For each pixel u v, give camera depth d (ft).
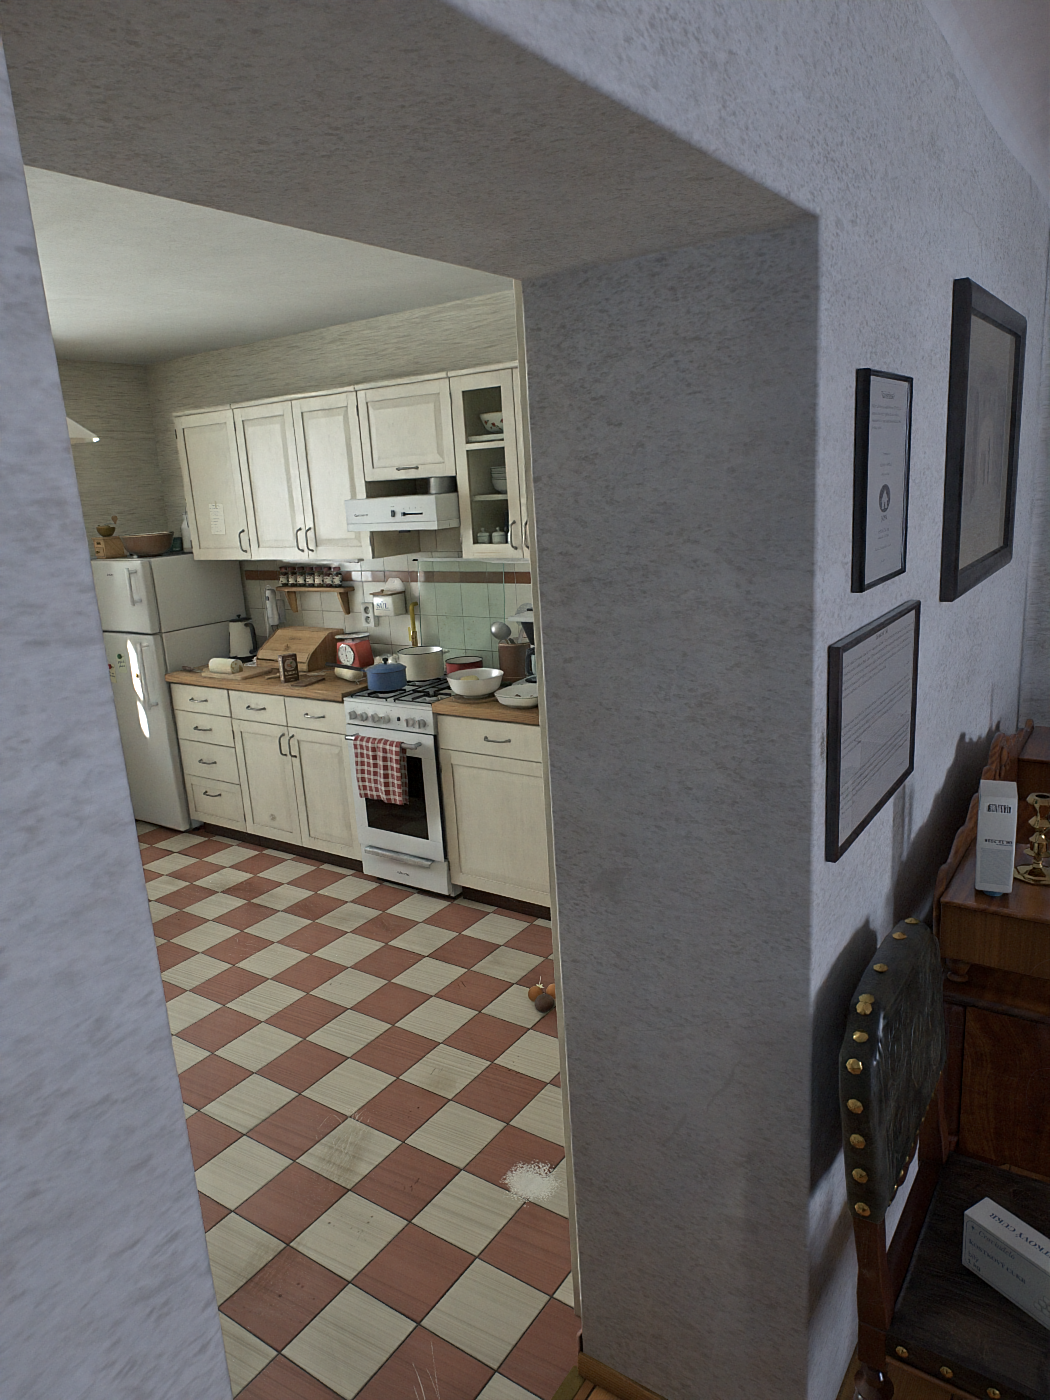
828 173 3.715
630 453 4.409
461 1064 9.350
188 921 12.906
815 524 3.997
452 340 13.030
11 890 1.289
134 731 16.170
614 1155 5.491
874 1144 4.292
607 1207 5.620
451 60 2.122
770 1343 5.148
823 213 3.711
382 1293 6.753
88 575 1.345
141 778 16.385
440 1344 6.322
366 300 12.434
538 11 2.094
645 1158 5.359
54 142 2.451
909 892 6.160
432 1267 6.949
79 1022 1.389
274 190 2.952
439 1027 10.012
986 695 8.088
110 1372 1.482
